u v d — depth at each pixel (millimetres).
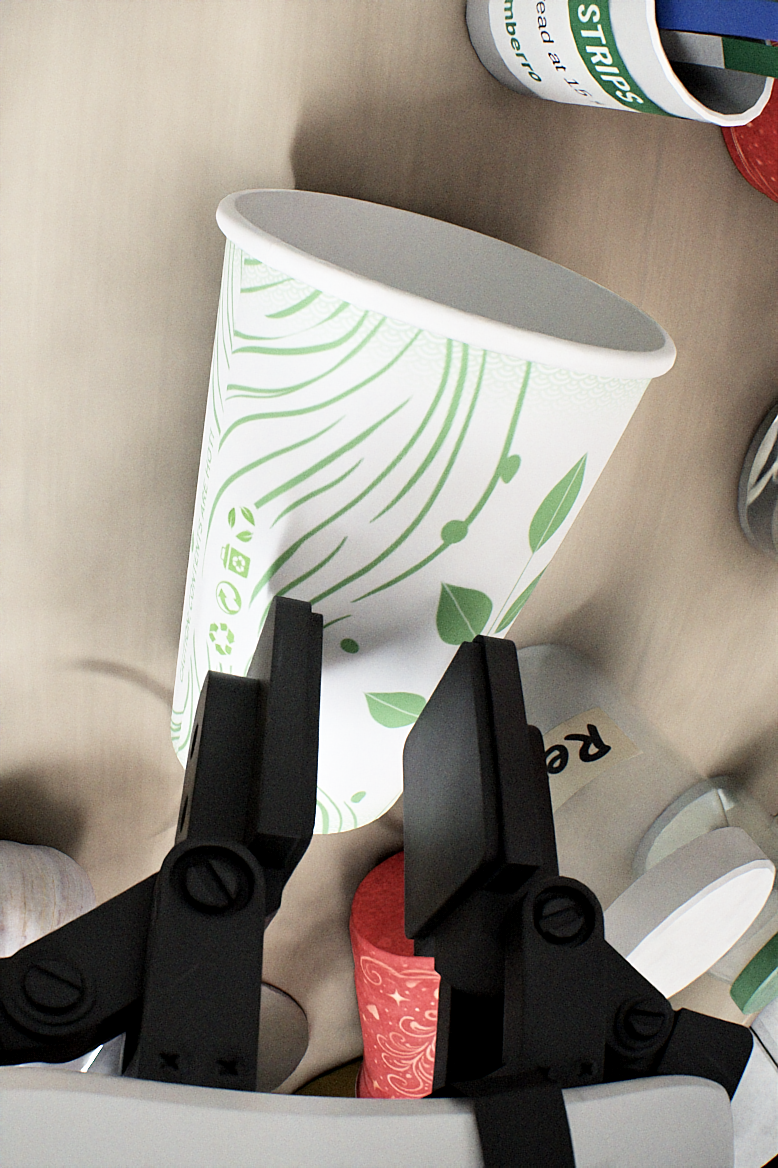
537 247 196
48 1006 86
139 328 181
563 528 146
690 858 169
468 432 125
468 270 184
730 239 210
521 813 109
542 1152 67
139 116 163
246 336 138
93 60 156
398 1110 75
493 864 106
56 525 194
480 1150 69
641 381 131
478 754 117
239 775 116
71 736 217
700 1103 71
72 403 184
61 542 196
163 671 216
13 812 223
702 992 367
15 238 167
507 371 119
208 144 169
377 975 234
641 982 99
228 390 146
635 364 121
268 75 166
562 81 152
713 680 280
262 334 135
